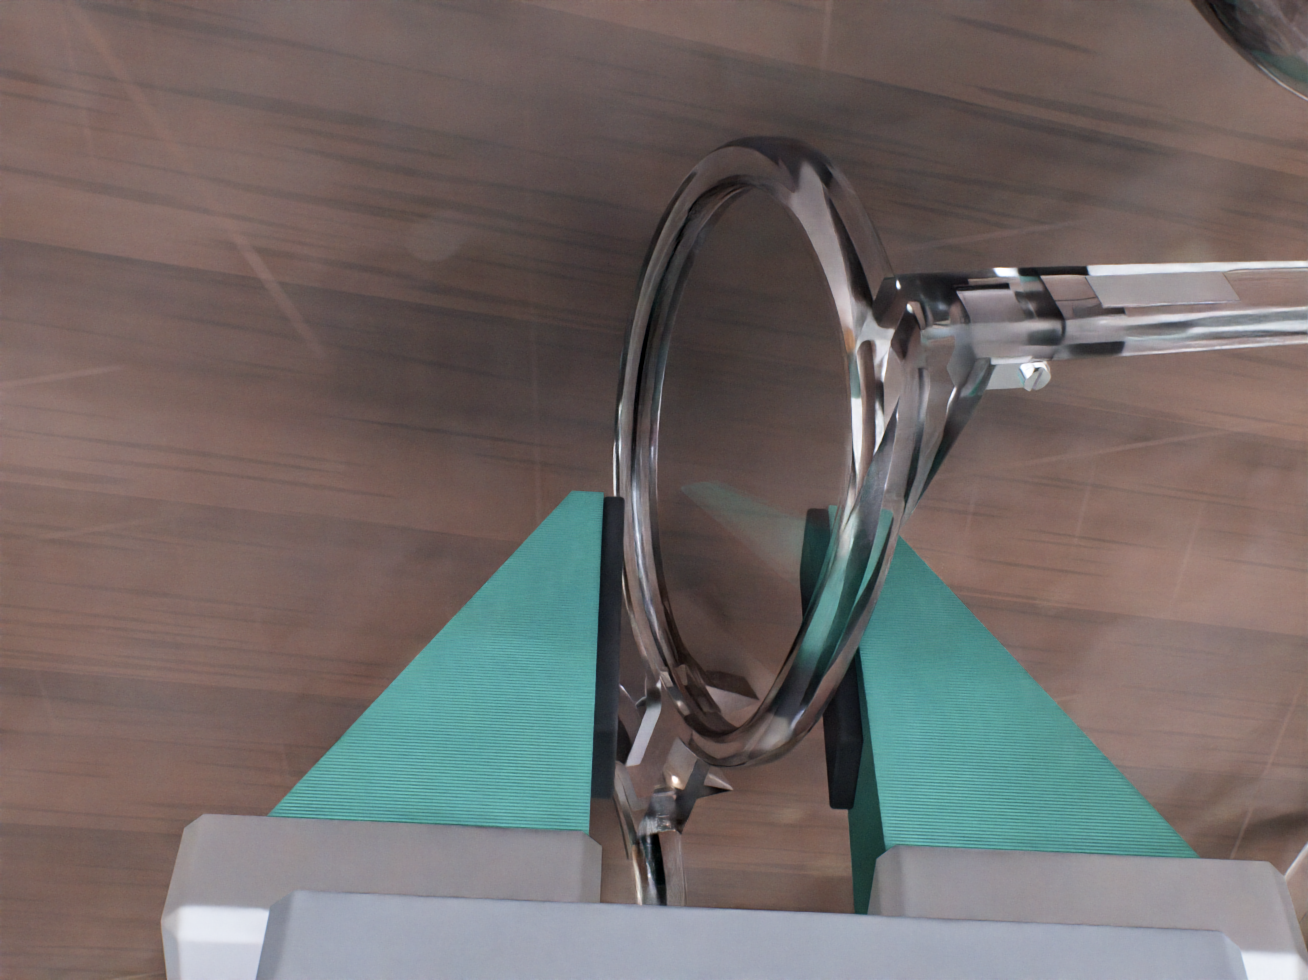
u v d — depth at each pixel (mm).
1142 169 204
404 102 184
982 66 192
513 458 219
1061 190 204
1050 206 206
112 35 175
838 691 184
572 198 195
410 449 216
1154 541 247
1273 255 215
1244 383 229
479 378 210
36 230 188
